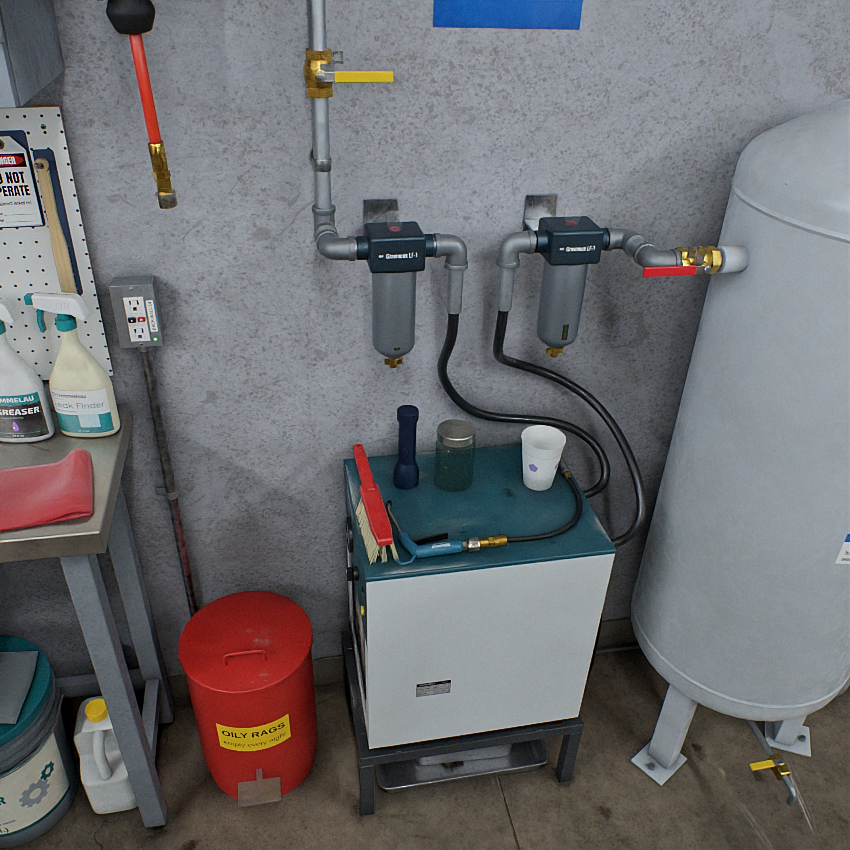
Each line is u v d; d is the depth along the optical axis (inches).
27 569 65.88
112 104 47.92
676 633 64.58
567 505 60.44
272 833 67.24
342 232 55.28
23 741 59.49
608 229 51.96
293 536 69.47
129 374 58.01
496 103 52.43
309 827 67.82
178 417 60.78
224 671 61.66
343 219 54.78
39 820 65.01
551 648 61.01
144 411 59.92
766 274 48.33
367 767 64.98
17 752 59.80
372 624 55.66
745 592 57.98
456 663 59.78
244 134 50.43
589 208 57.87
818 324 46.66
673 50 52.68
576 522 58.76
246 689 60.62
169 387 59.23
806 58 54.69
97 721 64.72
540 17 49.89
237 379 59.98
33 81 39.49
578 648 61.67
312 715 69.12
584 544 56.71
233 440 62.87
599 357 65.32
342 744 74.92
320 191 50.58
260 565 70.57
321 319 58.61
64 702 75.10
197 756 73.25
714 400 54.98
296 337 59.02
